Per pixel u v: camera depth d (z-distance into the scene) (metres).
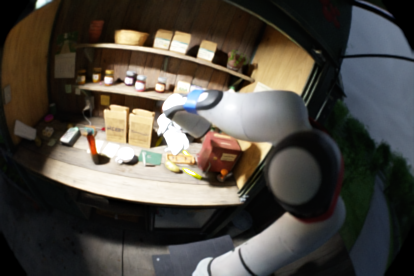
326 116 0.811
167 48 0.759
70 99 0.816
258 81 0.852
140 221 1.105
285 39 0.603
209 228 1.170
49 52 0.467
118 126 0.798
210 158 0.861
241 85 1.059
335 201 0.124
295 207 0.131
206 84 1.044
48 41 0.383
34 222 0.424
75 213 0.774
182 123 0.450
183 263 0.465
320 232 0.130
